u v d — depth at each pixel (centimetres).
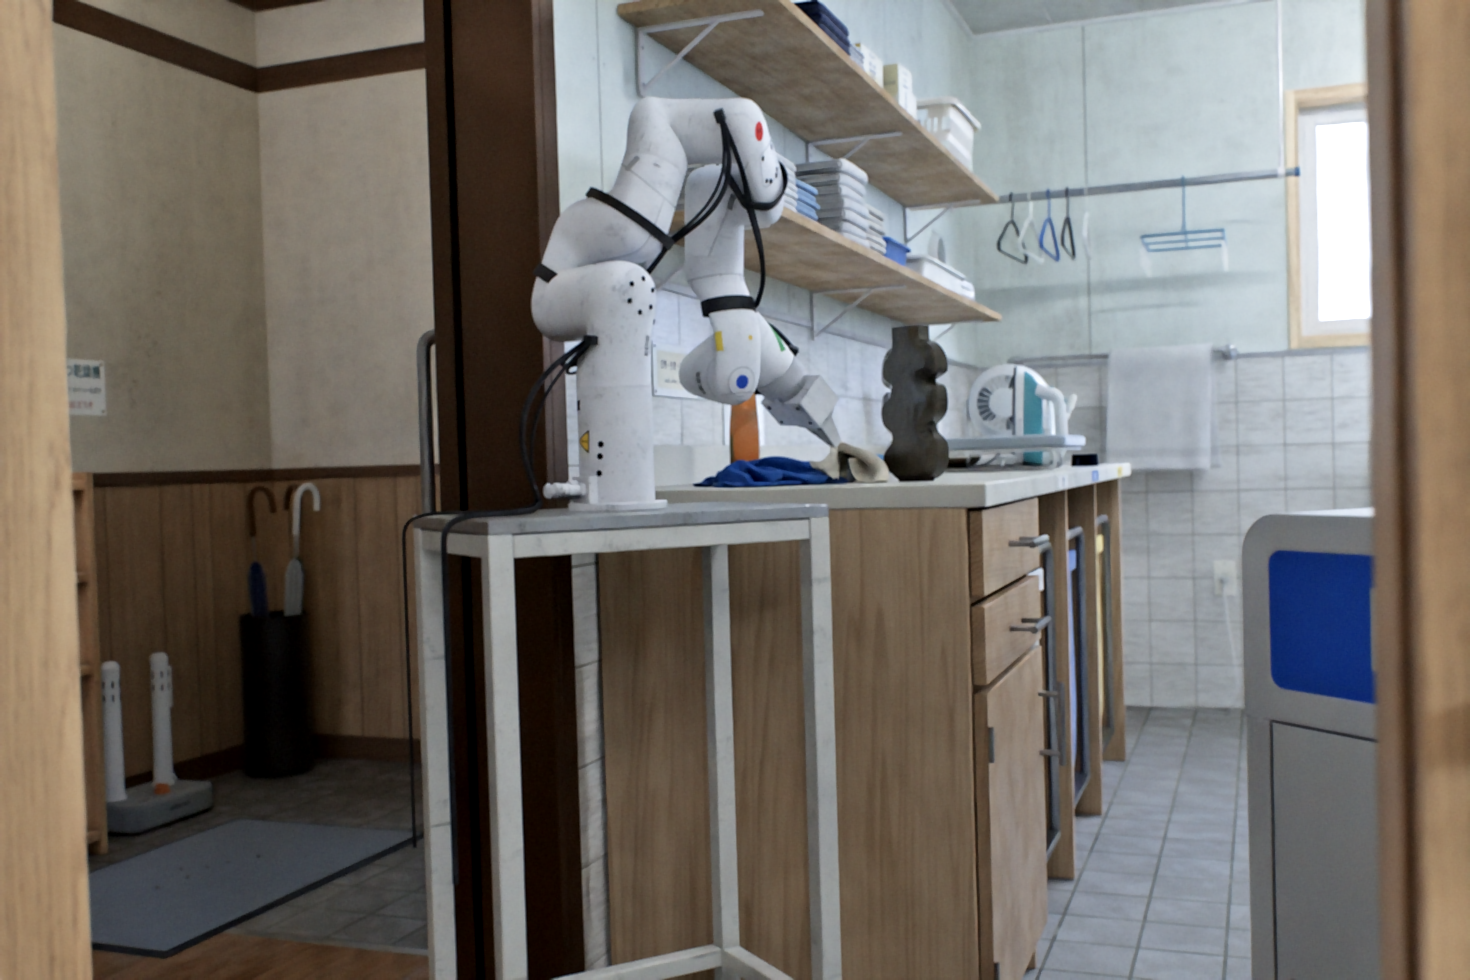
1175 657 481.8
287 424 440.6
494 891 155.9
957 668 192.9
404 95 421.3
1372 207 66.1
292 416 439.9
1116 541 400.2
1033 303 494.9
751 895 204.9
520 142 197.1
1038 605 237.8
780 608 201.8
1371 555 141.8
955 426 464.7
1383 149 59.8
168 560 400.7
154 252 397.9
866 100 281.2
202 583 413.3
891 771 196.7
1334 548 145.6
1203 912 268.8
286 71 435.4
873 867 198.1
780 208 194.7
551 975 199.9
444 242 202.5
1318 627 148.1
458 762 204.7
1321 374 462.3
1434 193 52.4
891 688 196.3
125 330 387.1
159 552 397.5
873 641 197.0
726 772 198.6
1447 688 52.9
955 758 193.4
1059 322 491.9
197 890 300.3
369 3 424.6
